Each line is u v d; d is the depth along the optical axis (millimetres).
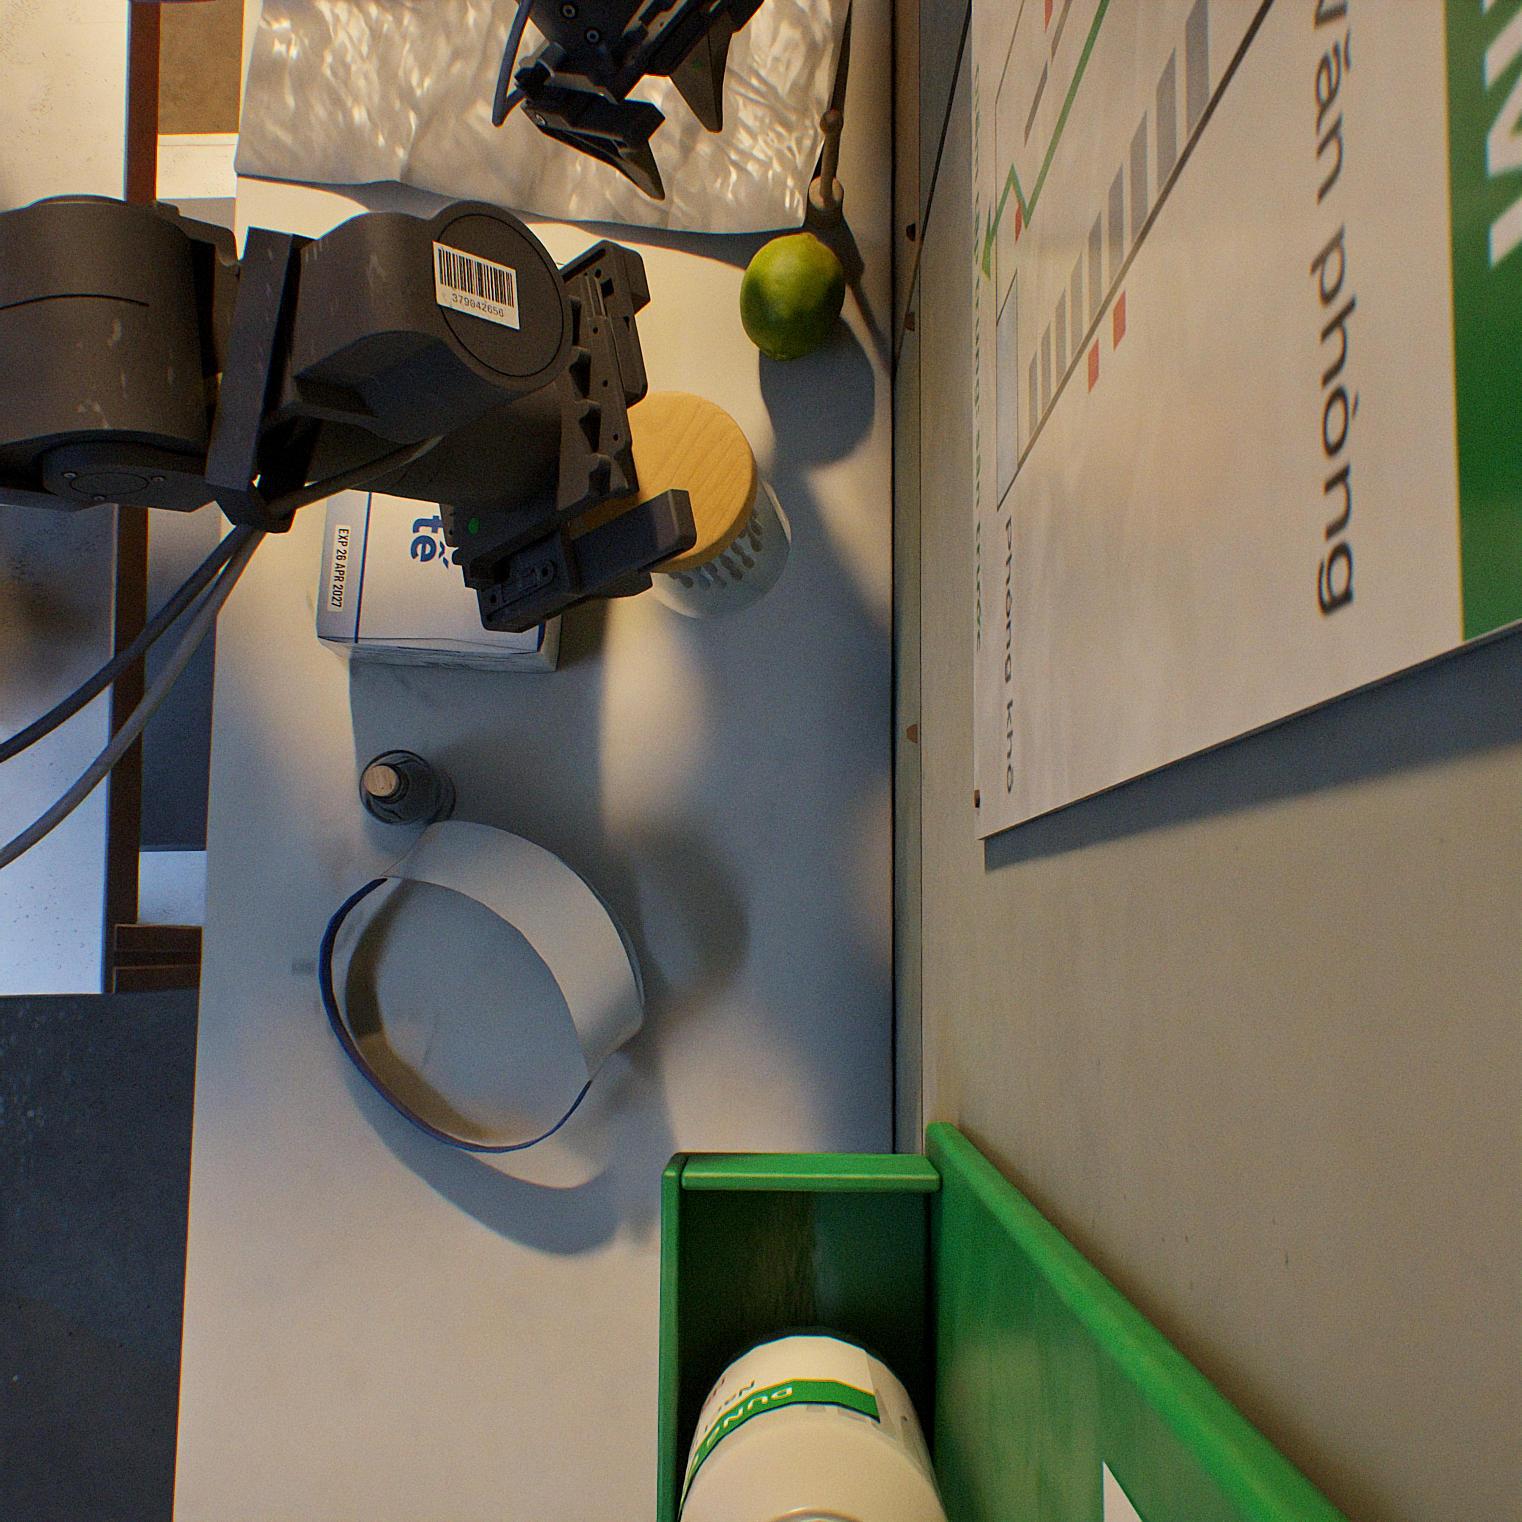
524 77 777
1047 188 392
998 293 479
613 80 753
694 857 936
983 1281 428
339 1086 924
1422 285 162
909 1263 572
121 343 471
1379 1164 182
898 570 923
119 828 966
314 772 945
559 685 948
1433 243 160
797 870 934
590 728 945
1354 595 181
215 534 1607
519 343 493
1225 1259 244
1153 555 278
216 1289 913
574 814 940
